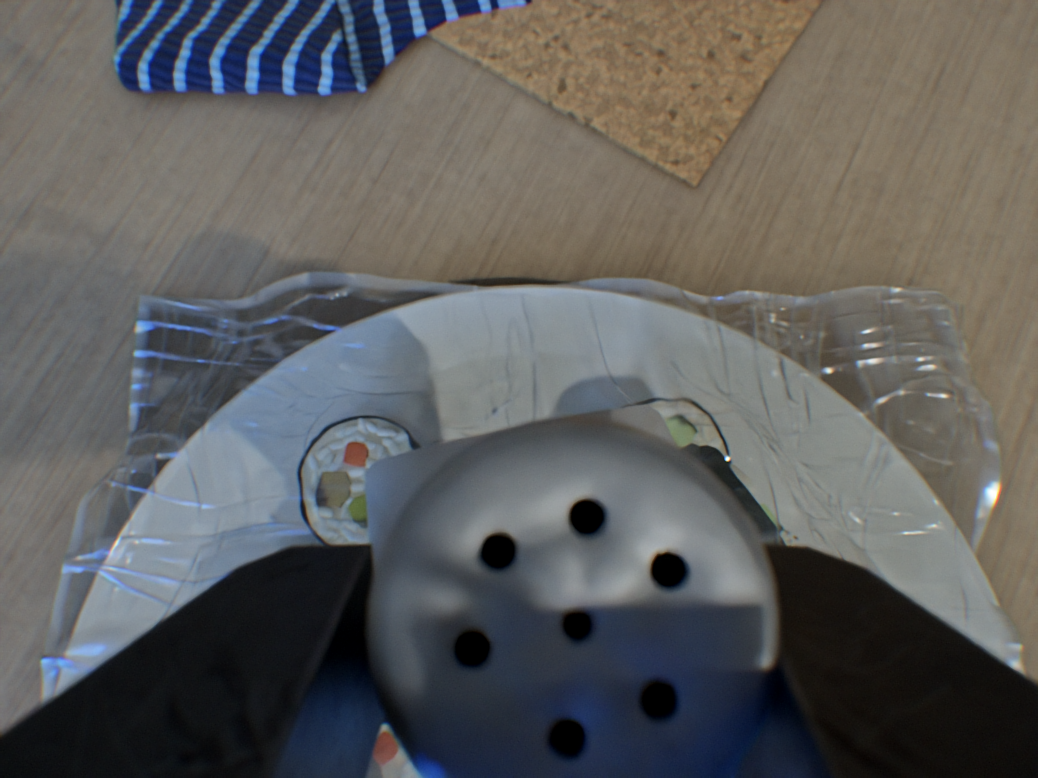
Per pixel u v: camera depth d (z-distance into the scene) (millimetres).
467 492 73
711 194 293
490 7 310
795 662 72
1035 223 286
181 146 305
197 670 73
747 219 290
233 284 291
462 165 299
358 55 308
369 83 302
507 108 305
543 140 301
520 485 74
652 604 72
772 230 289
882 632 77
